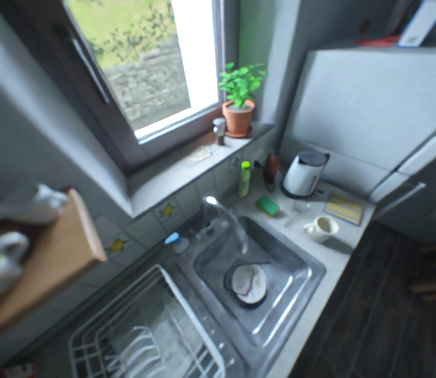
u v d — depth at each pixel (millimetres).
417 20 471
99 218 418
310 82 676
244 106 721
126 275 624
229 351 469
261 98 775
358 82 570
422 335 1058
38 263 224
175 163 679
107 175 451
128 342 500
